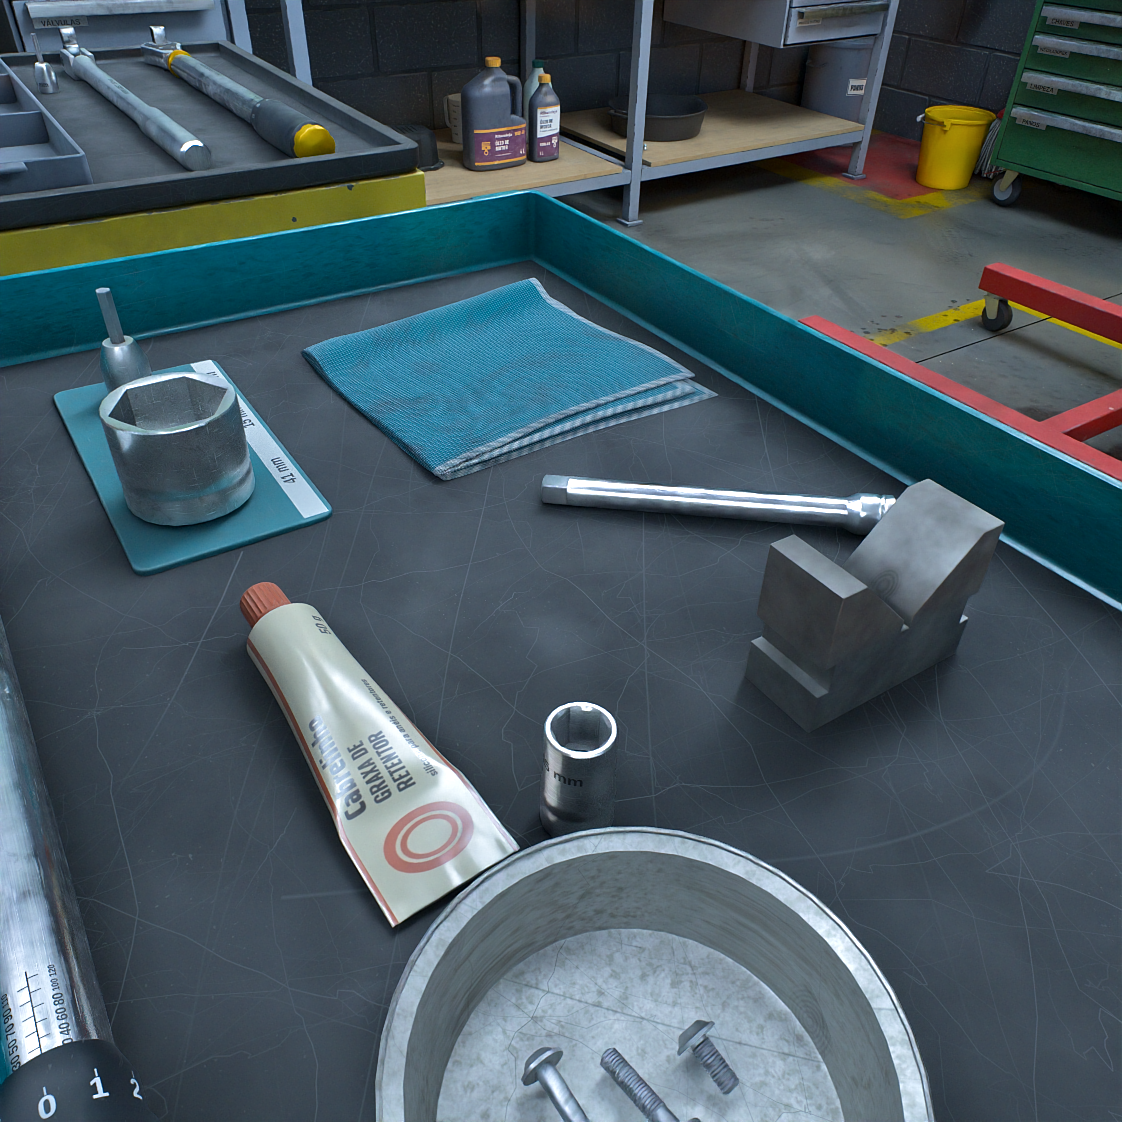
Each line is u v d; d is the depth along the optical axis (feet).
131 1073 0.687
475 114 9.375
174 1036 0.770
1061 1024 0.793
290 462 1.442
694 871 0.766
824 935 0.710
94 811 0.941
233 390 1.297
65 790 0.961
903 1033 0.650
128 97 2.715
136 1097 0.673
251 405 1.600
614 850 0.765
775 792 0.975
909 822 0.949
